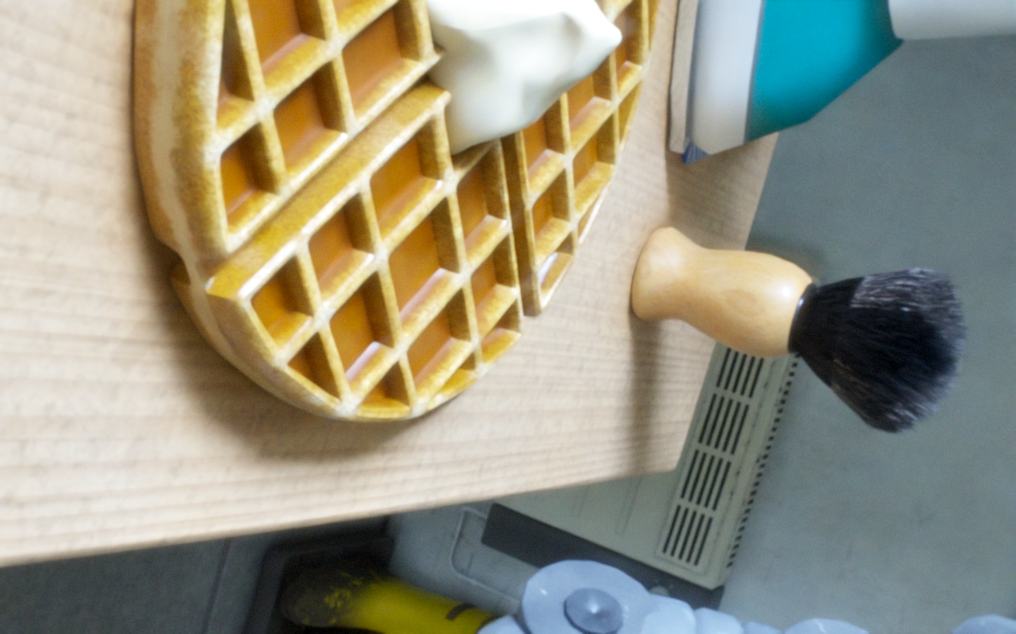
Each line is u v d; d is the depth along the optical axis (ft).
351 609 6.580
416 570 7.219
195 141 0.619
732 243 1.650
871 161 6.188
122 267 0.669
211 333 0.722
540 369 1.212
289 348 0.735
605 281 1.292
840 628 0.392
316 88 0.704
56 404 0.654
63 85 0.593
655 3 1.060
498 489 1.210
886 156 6.155
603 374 1.368
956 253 5.971
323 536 6.758
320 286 0.766
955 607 5.861
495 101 0.805
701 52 1.257
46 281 0.623
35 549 0.670
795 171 6.364
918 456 5.995
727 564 6.188
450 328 0.938
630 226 1.308
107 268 0.659
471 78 0.798
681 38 1.252
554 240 1.021
